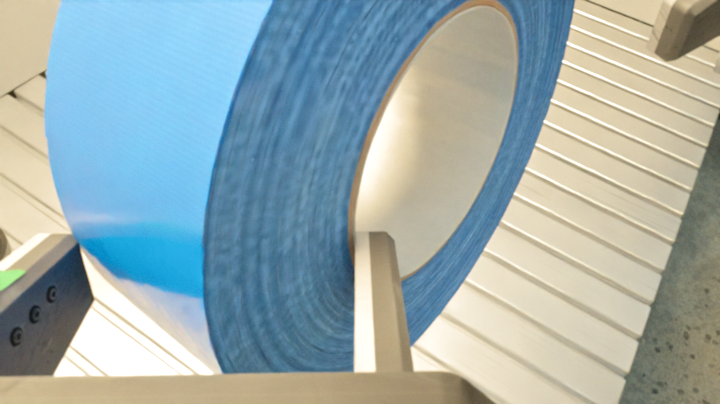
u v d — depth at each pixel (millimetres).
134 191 94
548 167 694
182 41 85
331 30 90
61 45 102
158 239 94
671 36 147
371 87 106
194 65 83
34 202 621
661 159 717
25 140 659
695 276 1535
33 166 636
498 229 630
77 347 513
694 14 139
